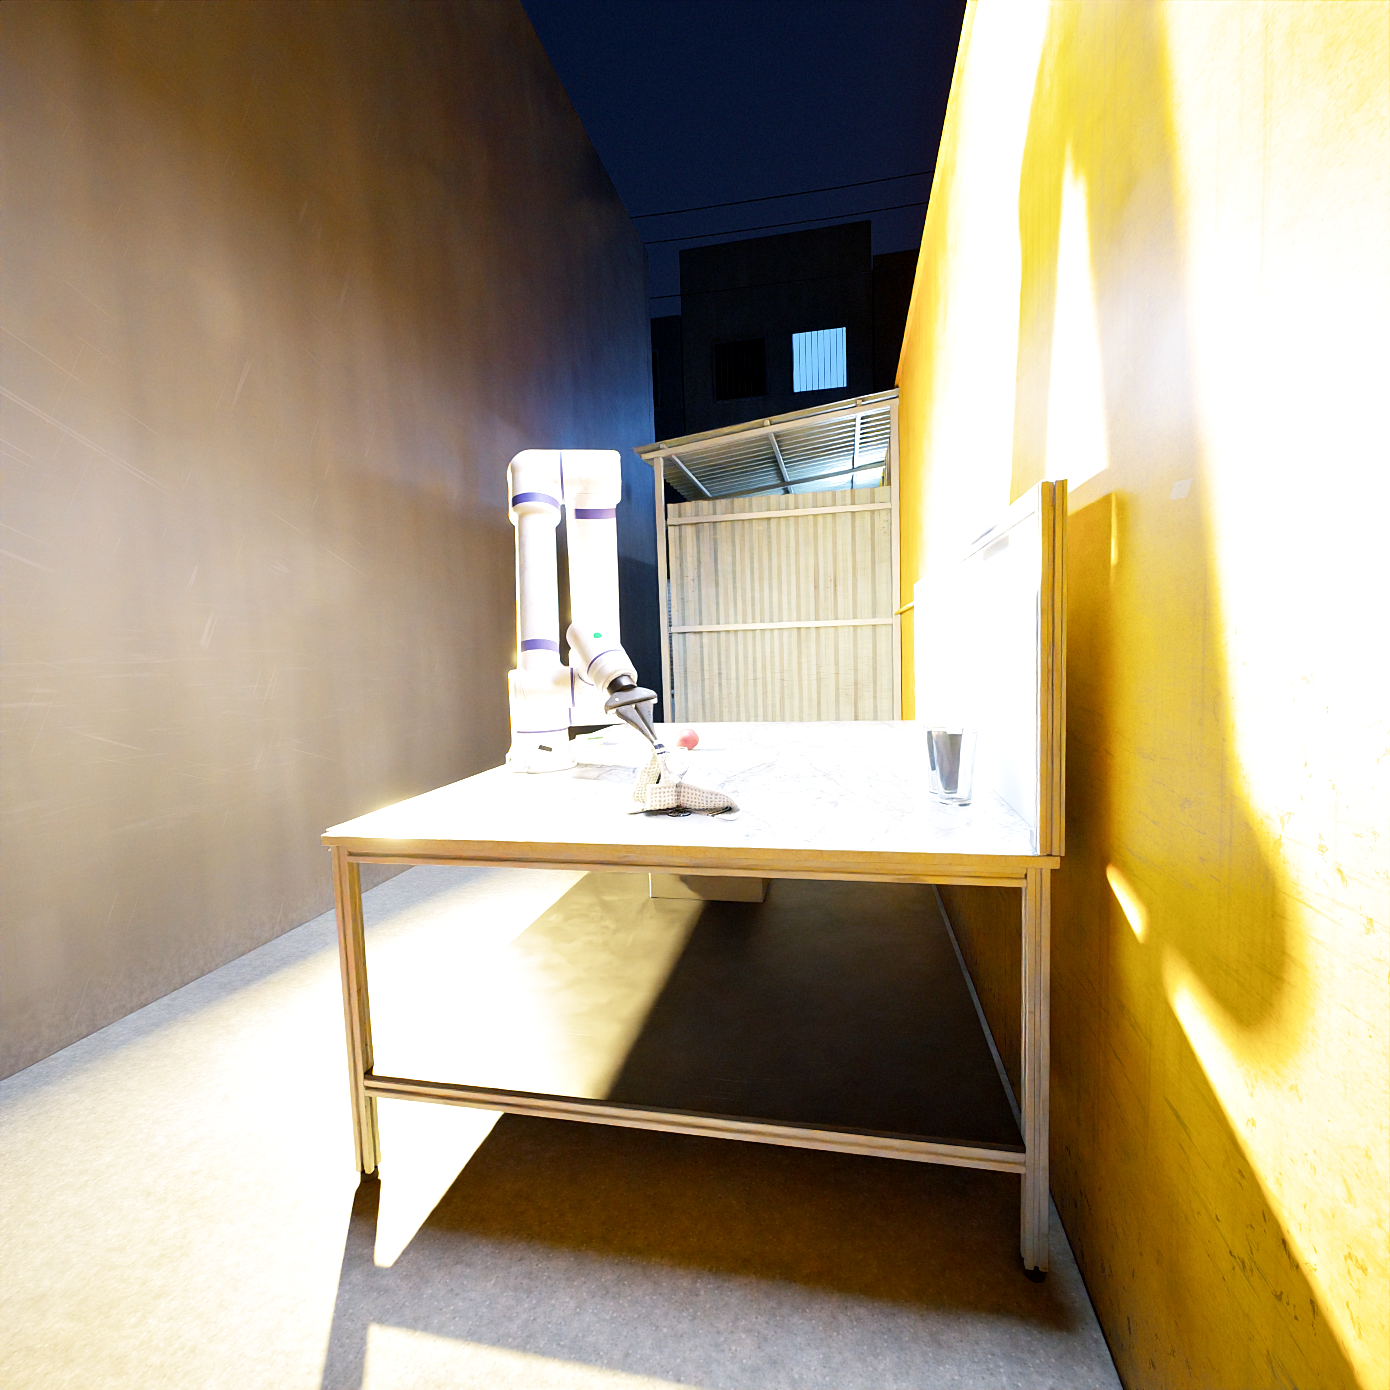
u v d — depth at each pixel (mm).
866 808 1358
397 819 1400
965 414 2031
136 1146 1478
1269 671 593
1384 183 459
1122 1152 937
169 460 2183
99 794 1962
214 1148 1464
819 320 15690
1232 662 650
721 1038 1411
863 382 15605
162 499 2159
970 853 1052
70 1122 1563
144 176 2120
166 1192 1346
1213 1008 695
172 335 2200
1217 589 674
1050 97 1173
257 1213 1287
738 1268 1140
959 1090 1223
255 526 2498
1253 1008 625
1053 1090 1255
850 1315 1054
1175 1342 790
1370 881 482
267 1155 1437
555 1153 1415
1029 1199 1087
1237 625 640
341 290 2949
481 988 1656
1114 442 923
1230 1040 664
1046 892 1043
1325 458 520
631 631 6866
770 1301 1080
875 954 1765
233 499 2410
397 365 3313
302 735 2697
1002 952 1658
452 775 3716
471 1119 1527
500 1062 1354
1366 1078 489
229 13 2427
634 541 7014
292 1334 1054
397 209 3333
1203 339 692
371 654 3097
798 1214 1243
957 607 1915
